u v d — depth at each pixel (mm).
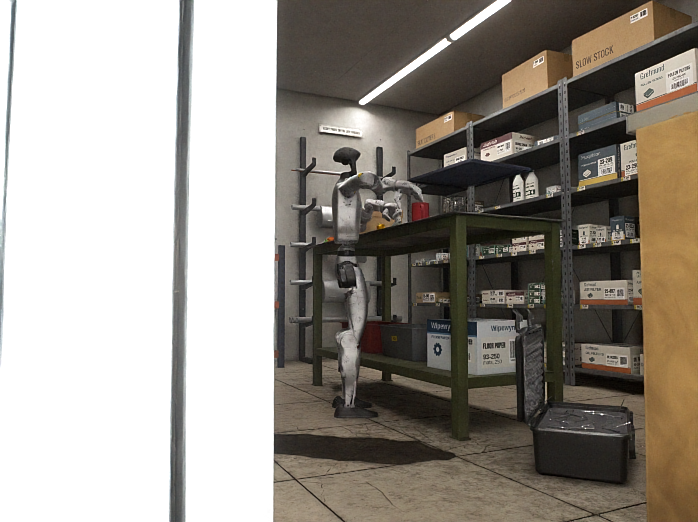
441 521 1373
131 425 175
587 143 3724
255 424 248
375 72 4764
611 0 3574
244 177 253
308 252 5158
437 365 2518
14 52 168
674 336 1086
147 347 178
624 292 3235
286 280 5054
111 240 175
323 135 5288
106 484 171
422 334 2813
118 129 178
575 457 1685
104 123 176
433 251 5729
